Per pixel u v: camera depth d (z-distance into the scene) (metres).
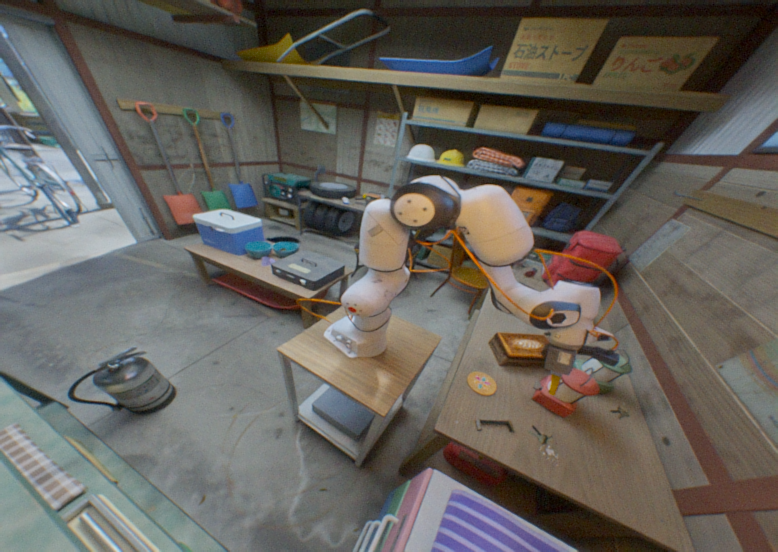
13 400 0.829
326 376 0.751
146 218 2.588
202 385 1.403
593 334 0.545
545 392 0.774
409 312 2.209
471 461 0.982
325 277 1.669
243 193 3.105
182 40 2.187
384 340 0.843
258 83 2.778
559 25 1.467
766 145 0.952
